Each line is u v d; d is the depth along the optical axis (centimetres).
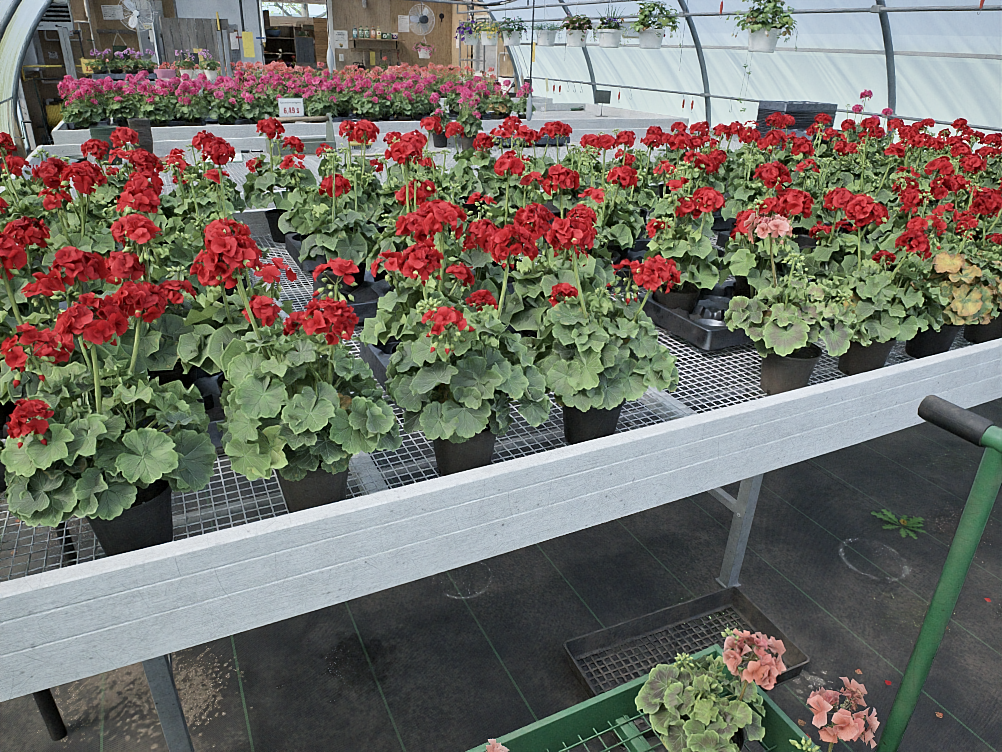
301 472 87.2
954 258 140.4
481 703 158.5
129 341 106.7
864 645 177.1
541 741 107.4
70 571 72.5
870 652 175.0
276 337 87.2
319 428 82.0
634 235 185.3
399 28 1258.0
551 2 874.5
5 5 598.9
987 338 160.3
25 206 167.7
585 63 913.0
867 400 126.0
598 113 753.9
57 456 71.5
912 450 268.2
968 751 149.3
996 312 143.3
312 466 85.2
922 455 264.9
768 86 657.7
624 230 179.7
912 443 273.2
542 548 209.2
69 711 151.9
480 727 152.8
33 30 797.4
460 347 90.2
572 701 159.7
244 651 169.7
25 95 920.8
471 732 151.6
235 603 82.0
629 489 105.8
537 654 172.1
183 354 104.1
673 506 230.6
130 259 103.7
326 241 161.2
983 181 275.2
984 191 186.0
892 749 94.1
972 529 75.3
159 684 122.3
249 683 161.2
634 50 805.8
